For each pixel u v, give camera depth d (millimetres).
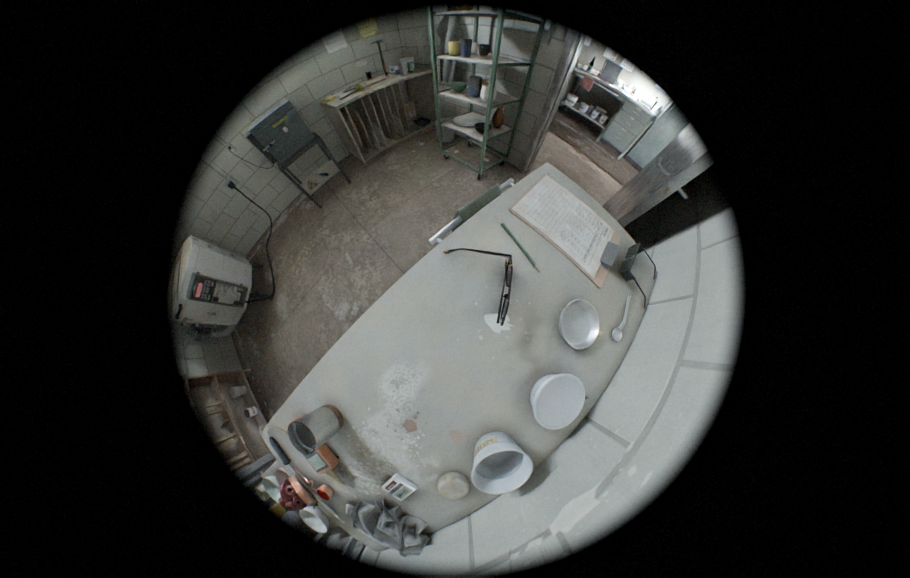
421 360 315
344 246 1314
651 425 144
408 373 310
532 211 382
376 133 1392
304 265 1284
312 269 1274
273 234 1386
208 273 572
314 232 1360
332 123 1130
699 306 175
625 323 324
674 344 198
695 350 146
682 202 352
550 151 1607
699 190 263
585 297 340
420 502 235
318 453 227
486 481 211
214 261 634
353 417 285
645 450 122
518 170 1499
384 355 317
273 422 264
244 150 670
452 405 296
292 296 1220
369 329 328
